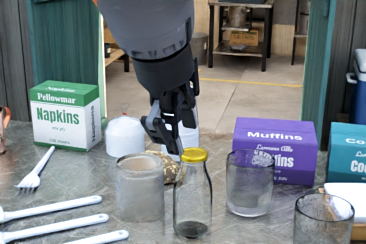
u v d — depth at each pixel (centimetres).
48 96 110.2
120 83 468.4
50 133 113.3
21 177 100.3
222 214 88.5
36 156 109.7
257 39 545.0
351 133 101.6
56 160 108.0
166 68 61.2
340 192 88.9
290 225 85.5
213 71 513.0
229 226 84.9
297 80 487.0
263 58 510.3
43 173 102.1
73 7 261.4
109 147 110.3
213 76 495.5
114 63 537.3
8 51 307.8
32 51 239.1
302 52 576.3
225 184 99.0
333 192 88.9
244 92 448.2
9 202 91.1
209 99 428.2
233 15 482.7
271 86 466.8
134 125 110.5
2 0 297.3
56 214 87.6
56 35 251.9
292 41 574.5
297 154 97.0
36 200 92.0
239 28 481.6
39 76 244.5
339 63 268.0
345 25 260.9
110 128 109.4
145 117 64.2
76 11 264.5
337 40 264.2
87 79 283.4
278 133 101.2
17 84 314.2
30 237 80.9
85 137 111.0
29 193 94.3
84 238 80.9
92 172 103.0
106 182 99.0
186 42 59.6
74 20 263.9
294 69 525.6
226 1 499.7
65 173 102.3
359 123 236.6
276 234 82.9
